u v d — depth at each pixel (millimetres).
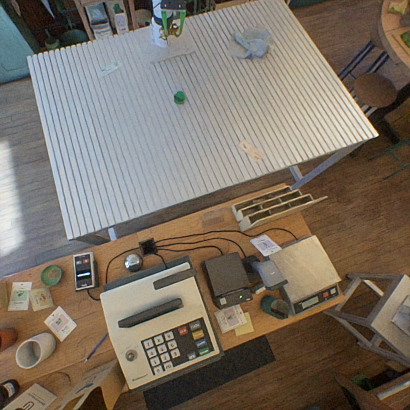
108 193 1005
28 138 2075
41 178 1963
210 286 766
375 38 1638
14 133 2088
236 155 1067
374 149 2085
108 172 1047
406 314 1205
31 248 1790
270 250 824
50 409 734
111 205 1002
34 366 768
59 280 829
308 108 1149
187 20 1317
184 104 1147
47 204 1896
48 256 1774
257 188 1960
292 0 2489
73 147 1080
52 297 831
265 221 807
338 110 1148
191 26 1303
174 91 1169
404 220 1894
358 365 1586
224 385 1543
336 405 1517
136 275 761
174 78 1194
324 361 1590
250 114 1136
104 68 1206
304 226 919
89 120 1113
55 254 1779
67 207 997
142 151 1081
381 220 1891
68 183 1024
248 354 1594
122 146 1073
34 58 1221
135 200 997
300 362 1587
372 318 1251
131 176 1043
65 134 1088
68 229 956
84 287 807
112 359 777
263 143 1087
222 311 820
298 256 811
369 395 1299
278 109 1145
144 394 1519
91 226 961
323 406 1515
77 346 787
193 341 660
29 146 2051
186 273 567
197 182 1026
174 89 1173
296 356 1597
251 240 897
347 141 1096
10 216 1863
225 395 1526
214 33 1290
